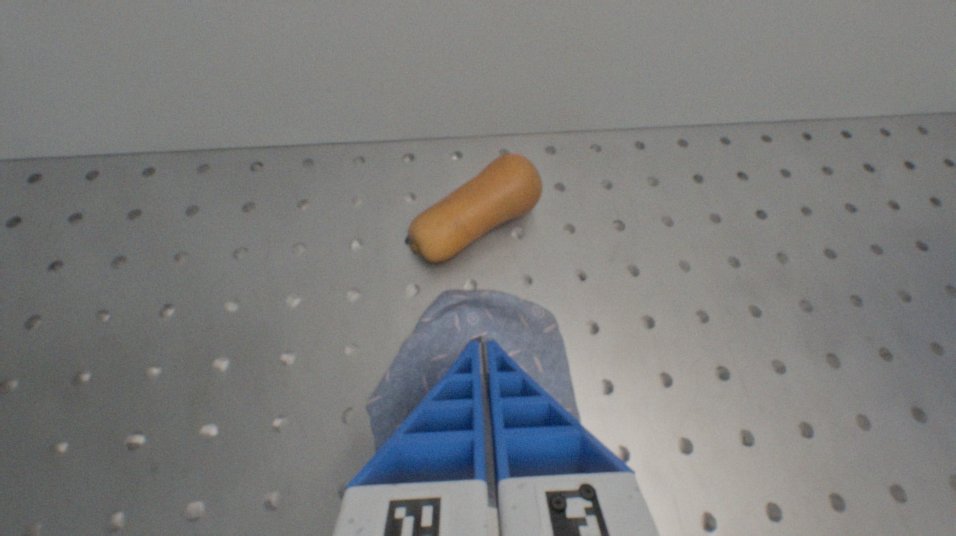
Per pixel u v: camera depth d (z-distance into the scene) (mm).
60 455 273
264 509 258
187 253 335
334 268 336
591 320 327
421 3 279
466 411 126
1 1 248
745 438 302
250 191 366
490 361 147
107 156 375
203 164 376
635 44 329
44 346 296
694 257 359
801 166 415
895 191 406
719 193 393
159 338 303
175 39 282
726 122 433
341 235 350
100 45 280
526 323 311
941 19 341
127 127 349
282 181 373
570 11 297
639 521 91
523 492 97
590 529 89
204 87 321
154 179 366
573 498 95
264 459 271
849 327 336
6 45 273
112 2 256
